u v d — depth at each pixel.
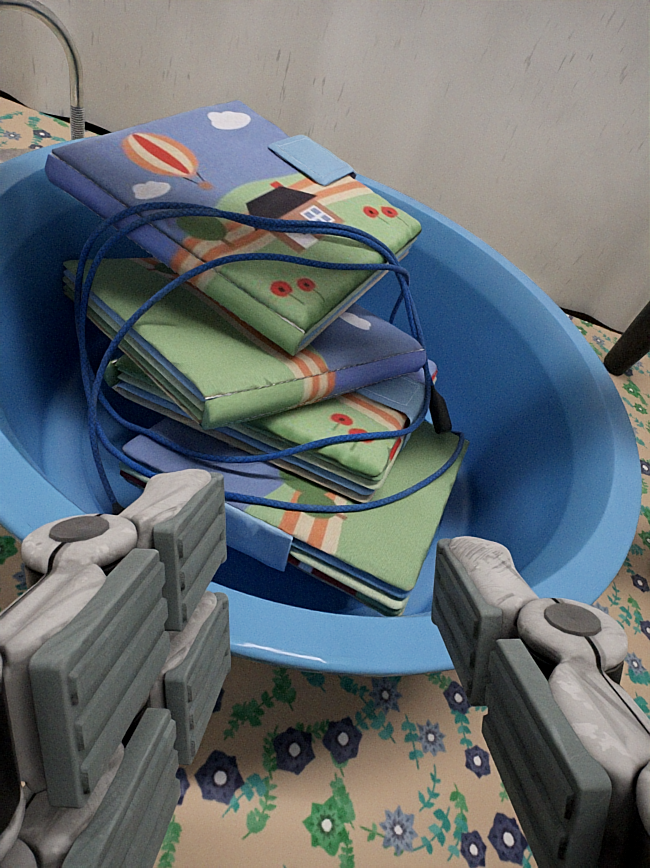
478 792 0.259
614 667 0.074
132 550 0.072
